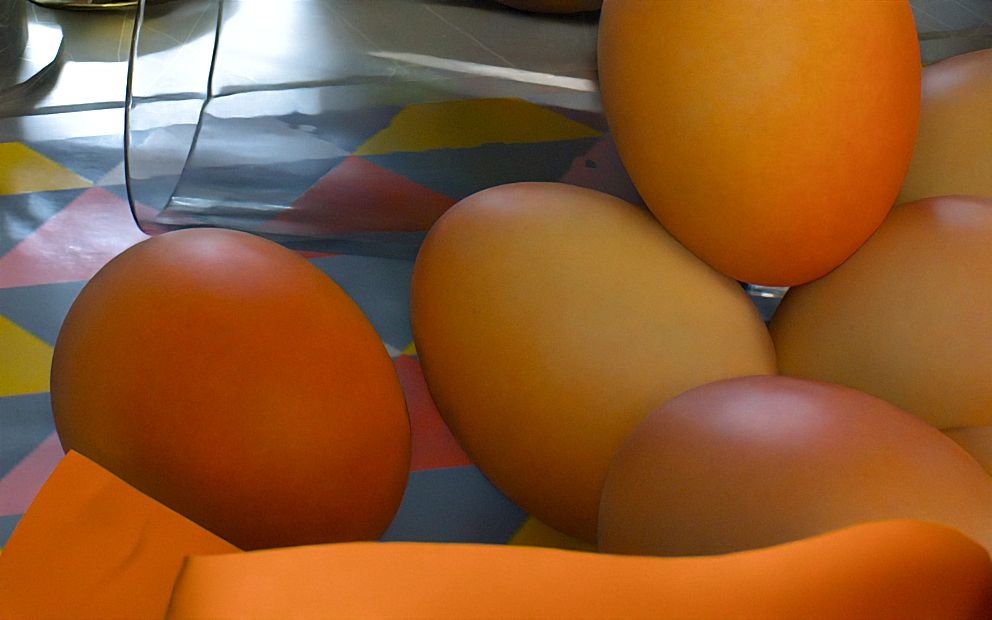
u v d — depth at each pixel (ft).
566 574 0.581
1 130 1.439
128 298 1.069
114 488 0.820
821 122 1.043
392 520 1.065
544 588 0.585
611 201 1.109
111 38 1.547
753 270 1.072
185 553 0.802
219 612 0.611
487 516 1.146
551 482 1.067
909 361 1.036
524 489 1.081
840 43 1.050
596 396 1.049
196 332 1.045
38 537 0.819
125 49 1.535
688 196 1.064
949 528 0.549
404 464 1.059
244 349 1.038
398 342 1.259
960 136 1.178
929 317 1.036
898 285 1.049
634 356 1.050
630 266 1.070
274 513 1.025
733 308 1.082
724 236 1.063
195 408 1.030
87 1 1.573
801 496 0.844
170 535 0.806
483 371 1.071
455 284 1.088
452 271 1.092
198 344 1.041
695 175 1.058
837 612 0.566
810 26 1.048
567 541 1.131
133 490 0.819
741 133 1.044
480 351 1.072
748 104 1.043
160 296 1.062
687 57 1.056
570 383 1.052
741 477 0.860
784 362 1.093
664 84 1.062
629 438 0.934
